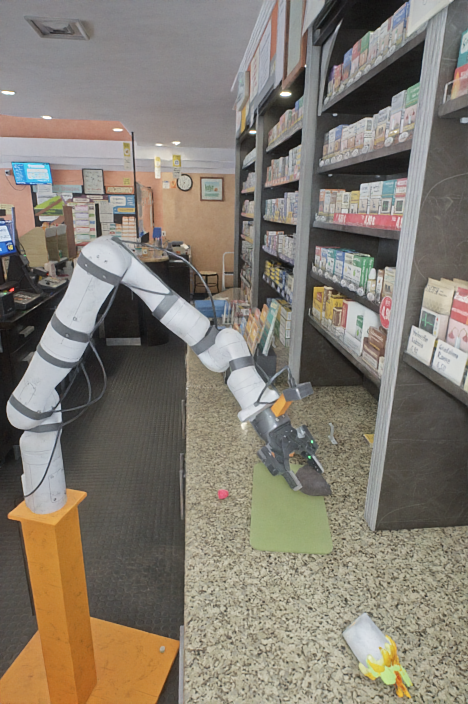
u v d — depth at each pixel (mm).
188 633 711
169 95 3593
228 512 994
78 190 6909
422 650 689
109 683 1417
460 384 662
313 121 1425
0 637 1574
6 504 2272
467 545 908
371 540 917
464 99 627
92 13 2087
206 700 614
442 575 832
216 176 7069
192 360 1978
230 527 947
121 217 7106
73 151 6538
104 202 7006
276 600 772
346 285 1241
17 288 2877
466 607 765
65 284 3489
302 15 1370
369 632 646
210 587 797
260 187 2504
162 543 2027
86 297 889
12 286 2796
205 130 5189
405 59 896
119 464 2642
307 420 1434
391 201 959
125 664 1476
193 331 936
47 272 3113
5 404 2531
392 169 1267
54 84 3327
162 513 2226
